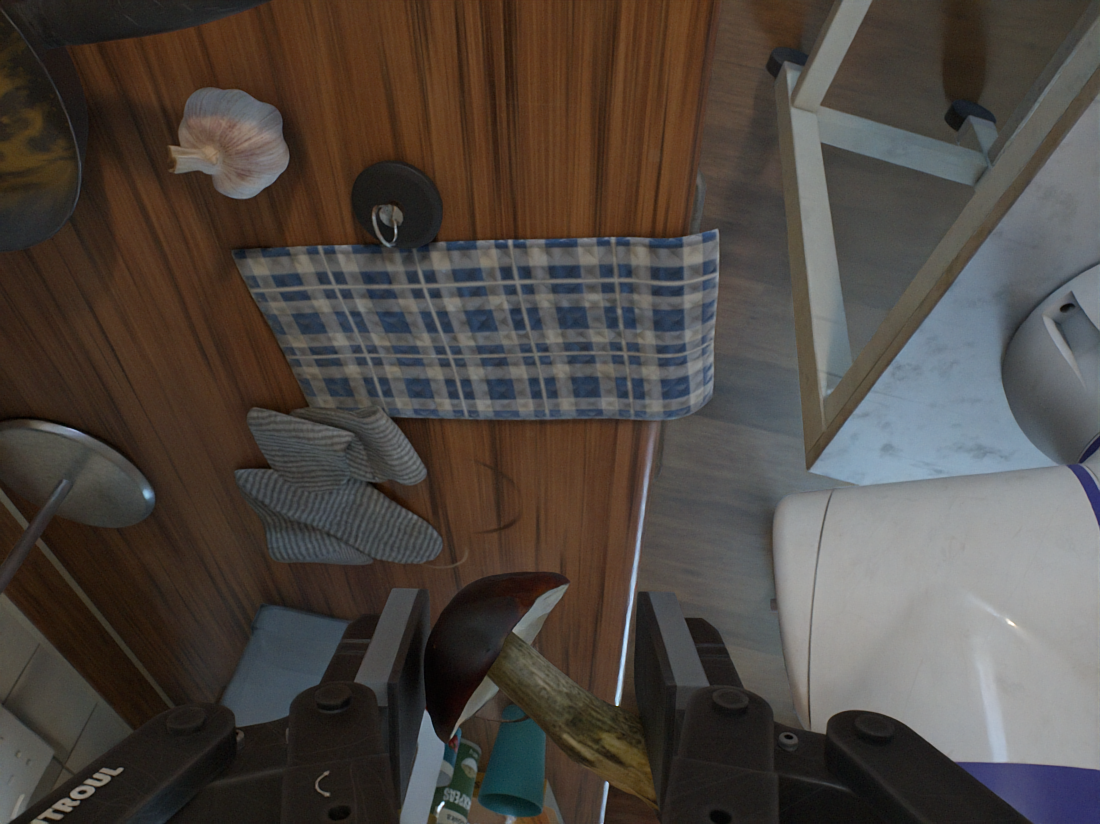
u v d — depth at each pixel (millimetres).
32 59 443
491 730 1045
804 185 985
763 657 2635
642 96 411
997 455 687
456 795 1036
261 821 112
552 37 396
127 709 1045
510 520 699
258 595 870
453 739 984
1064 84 502
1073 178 505
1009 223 533
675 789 93
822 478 1965
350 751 107
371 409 603
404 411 606
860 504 503
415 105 433
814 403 759
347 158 463
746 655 2642
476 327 537
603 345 531
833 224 1464
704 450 1956
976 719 418
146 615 949
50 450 704
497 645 135
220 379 621
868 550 475
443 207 478
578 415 581
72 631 922
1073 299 554
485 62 411
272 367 602
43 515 708
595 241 476
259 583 850
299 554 743
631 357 534
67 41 389
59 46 403
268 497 690
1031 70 1226
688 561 2305
